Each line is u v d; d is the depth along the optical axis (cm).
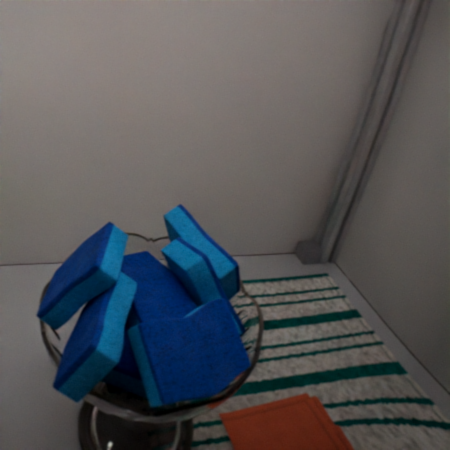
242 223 84.9
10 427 52.1
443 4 65.6
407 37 69.5
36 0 60.5
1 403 54.8
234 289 46.5
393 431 57.5
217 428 54.5
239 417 56.0
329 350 67.8
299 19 69.0
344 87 76.0
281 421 55.9
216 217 83.0
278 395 59.7
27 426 52.5
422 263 67.9
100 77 66.8
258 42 69.3
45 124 68.4
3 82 64.4
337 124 79.1
